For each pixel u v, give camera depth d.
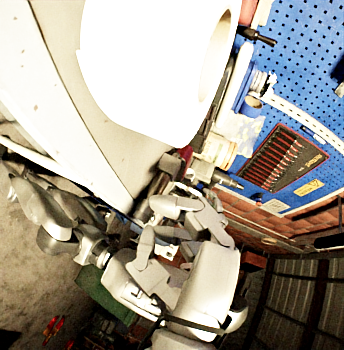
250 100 0.514
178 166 0.259
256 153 0.847
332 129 0.458
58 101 0.053
